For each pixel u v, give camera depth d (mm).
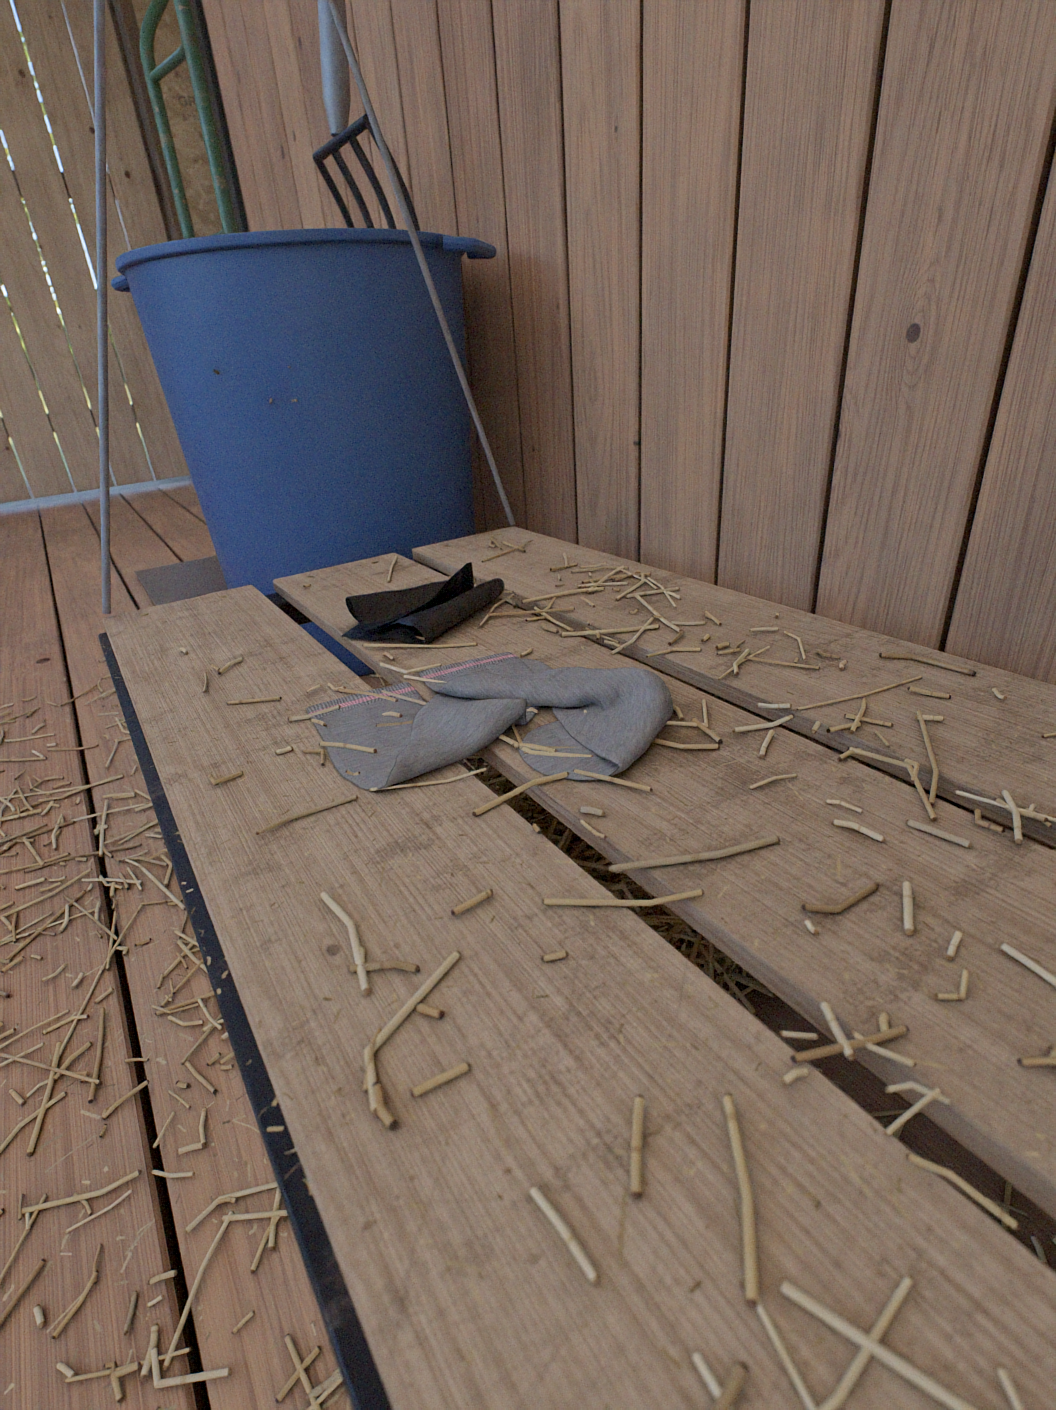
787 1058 241
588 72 787
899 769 404
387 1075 245
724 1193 204
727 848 334
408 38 1041
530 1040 254
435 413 963
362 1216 205
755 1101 228
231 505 956
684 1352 173
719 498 828
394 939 302
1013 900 297
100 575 1706
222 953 322
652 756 418
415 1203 208
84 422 2687
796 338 681
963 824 343
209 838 375
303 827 379
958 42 505
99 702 1045
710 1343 174
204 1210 405
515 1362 173
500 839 358
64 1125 456
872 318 616
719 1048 246
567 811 379
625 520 973
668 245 771
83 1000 547
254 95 1572
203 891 339
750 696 484
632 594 669
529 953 290
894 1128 215
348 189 1342
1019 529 572
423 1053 252
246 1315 359
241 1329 354
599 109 791
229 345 837
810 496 722
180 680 568
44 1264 385
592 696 461
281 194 1617
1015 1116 218
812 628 574
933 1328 173
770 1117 223
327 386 865
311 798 403
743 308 719
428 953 294
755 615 608
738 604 635
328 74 911
